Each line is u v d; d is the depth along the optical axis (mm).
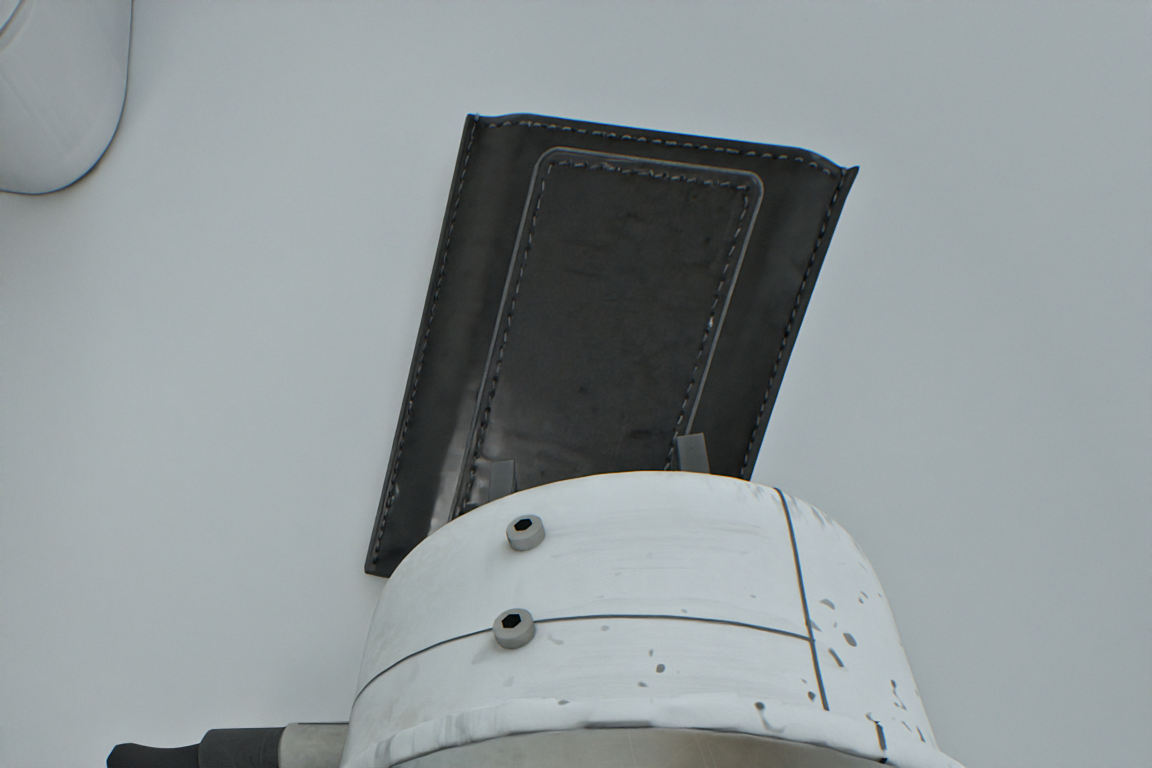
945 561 158
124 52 161
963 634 159
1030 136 145
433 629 91
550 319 148
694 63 150
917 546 158
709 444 152
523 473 154
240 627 182
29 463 183
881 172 149
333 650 179
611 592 80
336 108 160
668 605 77
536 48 154
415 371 162
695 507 86
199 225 168
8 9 131
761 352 150
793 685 70
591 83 153
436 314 159
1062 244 147
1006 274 149
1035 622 157
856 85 147
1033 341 150
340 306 167
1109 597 155
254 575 179
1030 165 146
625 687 72
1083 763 160
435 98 157
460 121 157
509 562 89
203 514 179
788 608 77
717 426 152
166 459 178
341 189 163
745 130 151
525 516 89
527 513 94
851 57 147
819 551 83
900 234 150
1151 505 151
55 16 139
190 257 170
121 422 178
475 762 60
